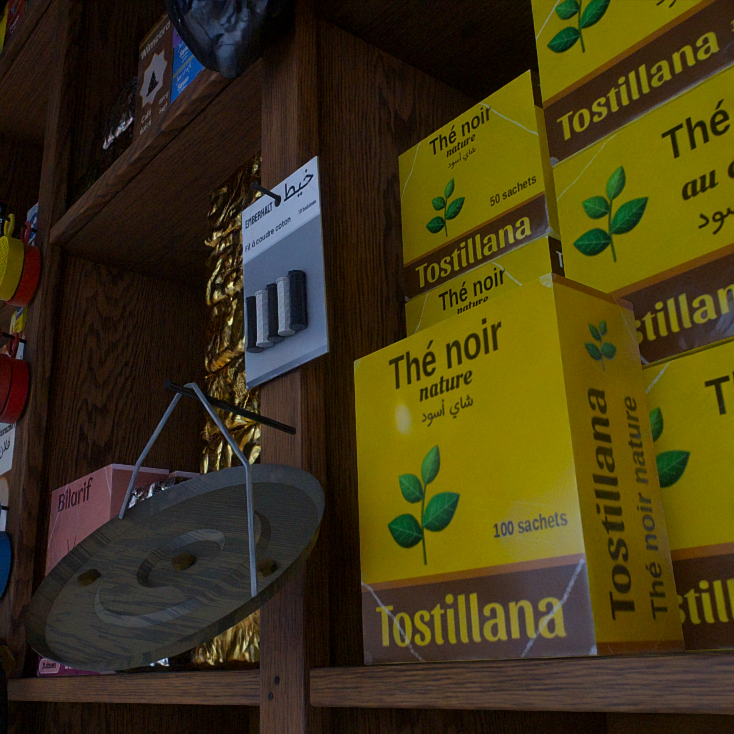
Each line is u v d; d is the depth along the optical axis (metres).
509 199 0.579
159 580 0.477
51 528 0.897
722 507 0.425
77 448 1.025
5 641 0.907
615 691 0.349
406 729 0.559
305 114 0.639
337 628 0.546
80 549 0.528
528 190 0.567
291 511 0.496
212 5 0.617
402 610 0.466
